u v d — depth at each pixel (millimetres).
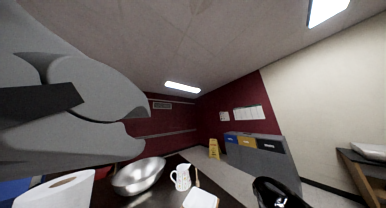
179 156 730
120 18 716
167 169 541
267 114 1466
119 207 311
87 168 1441
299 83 1182
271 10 724
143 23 762
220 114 2332
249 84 1738
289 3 685
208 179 428
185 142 2758
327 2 697
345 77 915
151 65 1324
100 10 659
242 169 1419
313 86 1084
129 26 778
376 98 789
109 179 476
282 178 1021
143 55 1120
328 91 995
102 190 398
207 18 753
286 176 995
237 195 985
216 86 2340
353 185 855
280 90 1342
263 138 1211
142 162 532
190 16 731
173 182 422
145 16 713
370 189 627
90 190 262
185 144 2739
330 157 965
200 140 3054
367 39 833
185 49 1066
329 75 994
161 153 2232
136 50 1037
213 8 688
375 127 787
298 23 841
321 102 1030
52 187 232
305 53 1151
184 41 958
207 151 2399
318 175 1024
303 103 1145
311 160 1070
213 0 641
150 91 2413
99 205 324
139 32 835
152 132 2230
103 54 1066
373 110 797
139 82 1847
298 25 860
